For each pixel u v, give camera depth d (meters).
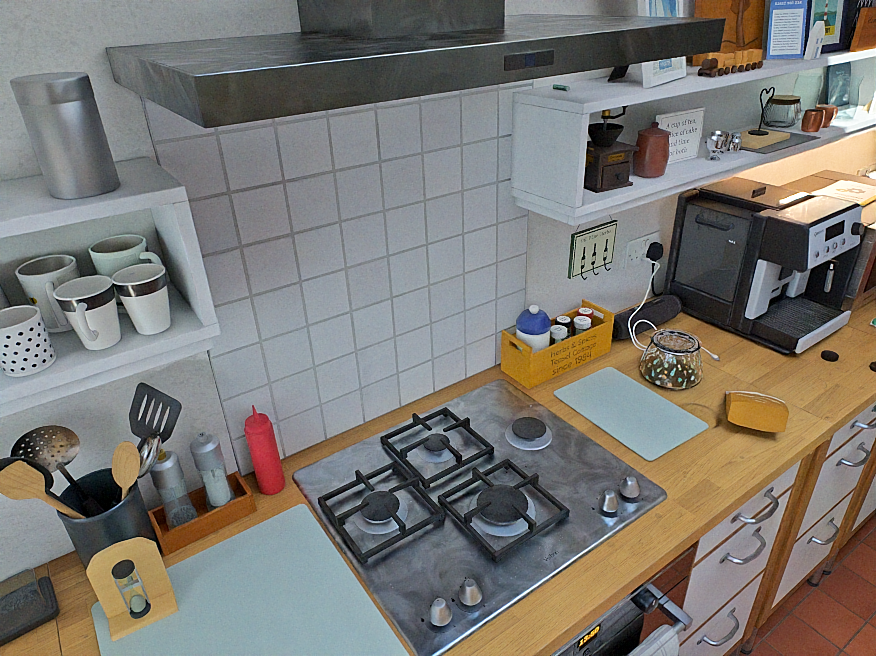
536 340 1.482
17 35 0.800
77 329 0.814
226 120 0.562
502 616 0.975
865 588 2.001
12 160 0.848
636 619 1.148
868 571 2.056
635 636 1.181
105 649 0.944
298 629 0.961
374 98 0.638
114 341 0.842
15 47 0.803
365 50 0.673
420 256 1.318
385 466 1.251
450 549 1.087
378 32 0.821
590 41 0.779
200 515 1.174
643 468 1.254
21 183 0.831
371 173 1.172
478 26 0.905
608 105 1.184
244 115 0.570
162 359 0.877
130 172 0.861
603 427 1.363
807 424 1.356
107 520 0.983
